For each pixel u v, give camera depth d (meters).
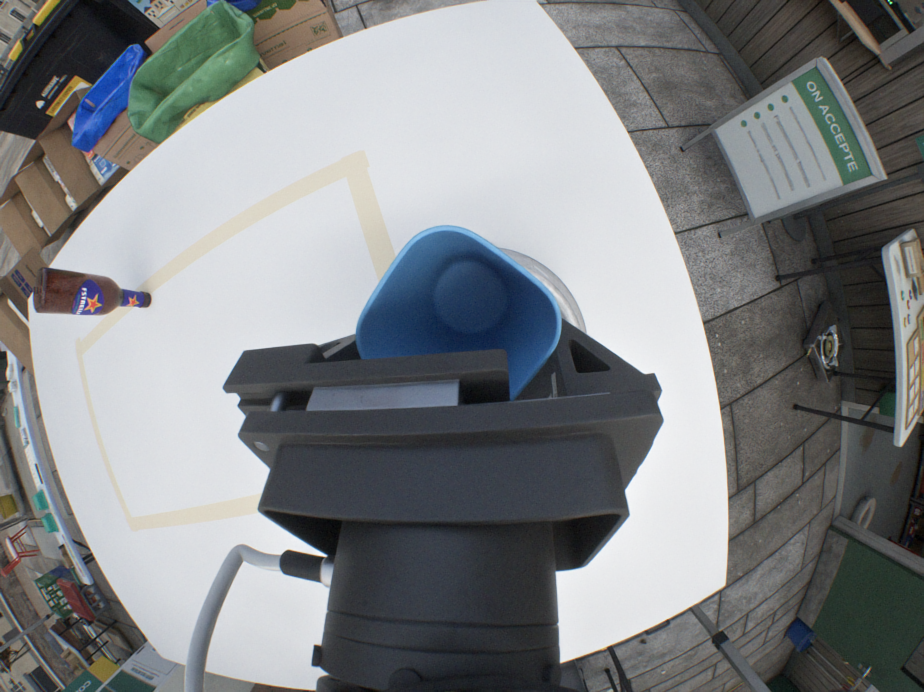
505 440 0.071
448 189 0.408
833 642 0.737
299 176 0.411
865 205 0.743
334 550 0.097
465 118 0.403
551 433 0.069
